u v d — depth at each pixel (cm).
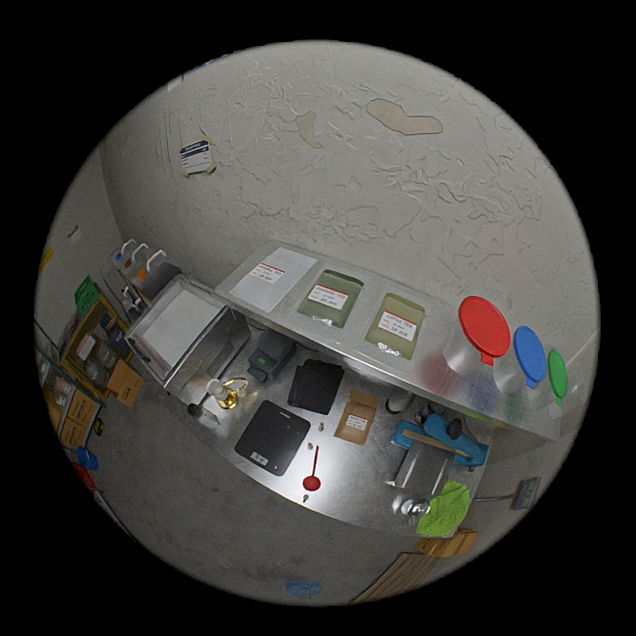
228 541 88.1
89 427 107.3
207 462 131.1
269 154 40.8
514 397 33.1
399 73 13.4
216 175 51.4
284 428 73.0
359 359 40.2
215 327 72.6
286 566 77.4
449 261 41.0
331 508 56.8
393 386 85.2
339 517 54.3
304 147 36.6
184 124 36.2
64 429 64.6
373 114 24.7
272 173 45.1
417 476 57.6
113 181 77.6
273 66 17.7
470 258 37.4
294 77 20.7
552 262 22.4
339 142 32.8
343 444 72.0
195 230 77.5
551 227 18.0
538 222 20.3
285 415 75.9
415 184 33.0
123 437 125.5
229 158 45.1
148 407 150.6
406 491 58.9
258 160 43.2
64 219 56.2
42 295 54.3
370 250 50.2
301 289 50.2
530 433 27.0
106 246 130.0
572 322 23.5
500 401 33.2
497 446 86.1
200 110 31.2
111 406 141.3
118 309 174.8
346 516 54.5
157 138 42.0
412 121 22.5
